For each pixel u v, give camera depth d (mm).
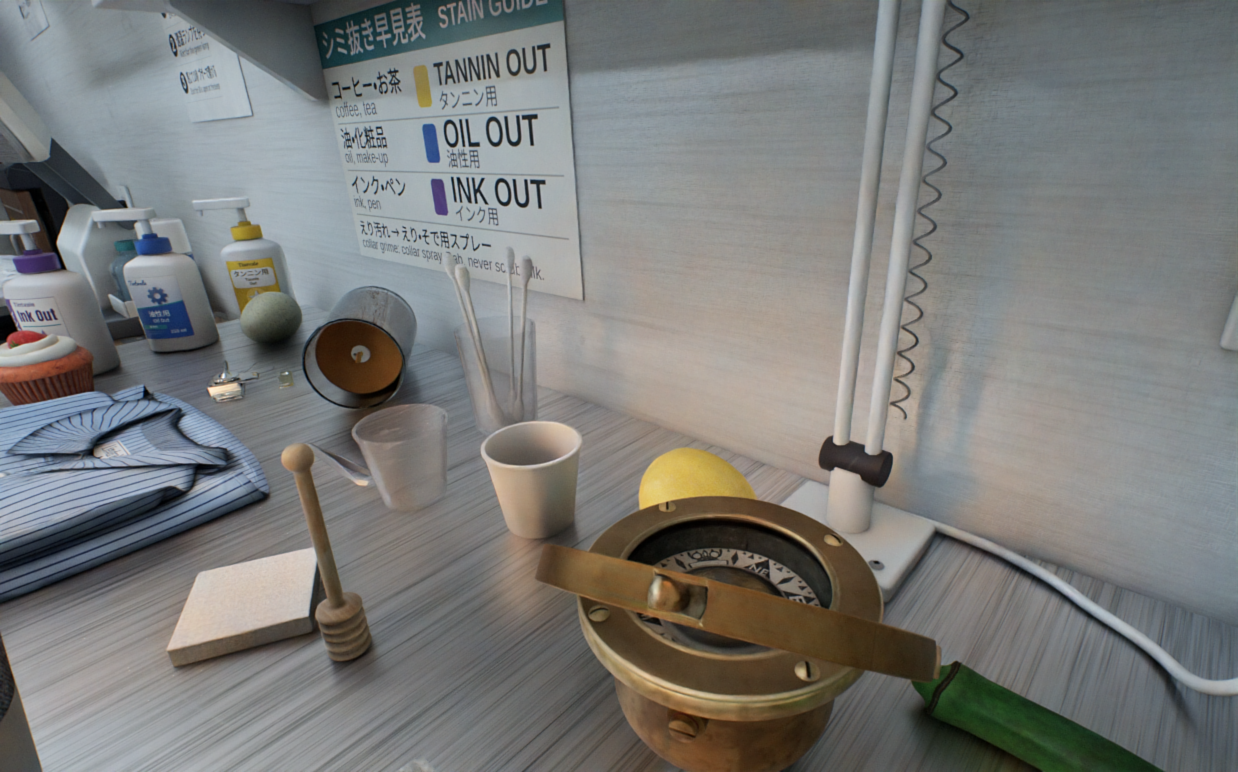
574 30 453
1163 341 285
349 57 659
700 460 336
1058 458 330
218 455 469
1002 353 332
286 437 520
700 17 385
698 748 204
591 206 498
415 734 258
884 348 308
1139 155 270
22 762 218
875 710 259
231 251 783
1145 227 277
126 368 700
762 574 247
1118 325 295
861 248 300
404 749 252
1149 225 276
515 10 481
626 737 252
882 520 360
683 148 423
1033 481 342
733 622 164
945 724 252
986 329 333
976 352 340
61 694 284
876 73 271
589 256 518
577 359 571
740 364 450
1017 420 338
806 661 186
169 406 560
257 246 791
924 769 235
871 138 281
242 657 300
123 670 296
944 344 350
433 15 547
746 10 364
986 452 354
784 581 243
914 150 271
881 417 322
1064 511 336
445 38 547
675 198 441
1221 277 265
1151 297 283
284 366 684
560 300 561
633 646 196
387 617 321
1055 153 290
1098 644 286
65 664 301
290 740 257
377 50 621
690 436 506
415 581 346
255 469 463
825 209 371
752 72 374
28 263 632
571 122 481
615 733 254
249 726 264
